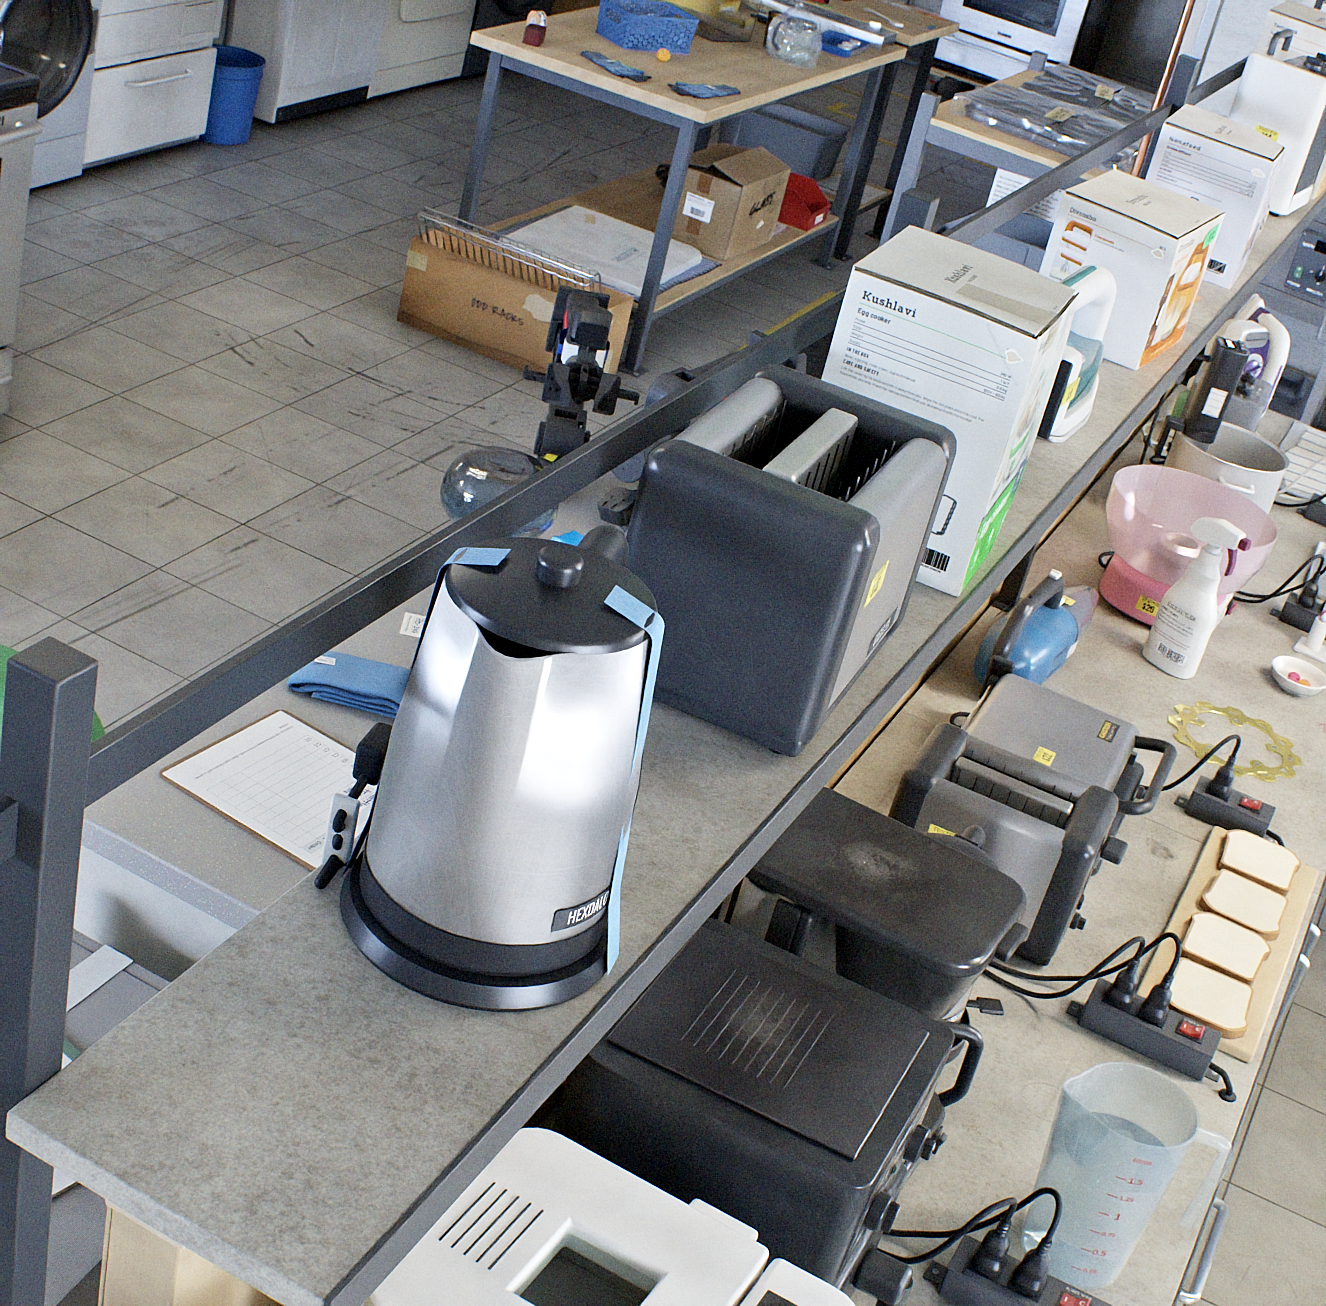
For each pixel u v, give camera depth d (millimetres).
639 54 6299
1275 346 4285
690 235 6844
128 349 5663
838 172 8165
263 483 5143
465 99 8629
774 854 1979
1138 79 11071
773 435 1543
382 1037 1094
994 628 3052
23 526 4687
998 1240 1941
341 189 7247
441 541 1227
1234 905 2661
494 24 8904
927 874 2009
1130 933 2600
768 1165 1658
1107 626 3376
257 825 2351
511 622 1048
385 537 5040
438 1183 1007
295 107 7780
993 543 1829
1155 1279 2053
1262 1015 2480
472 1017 1125
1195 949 2550
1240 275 2852
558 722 1061
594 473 1413
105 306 5889
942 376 1652
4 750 907
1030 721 2789
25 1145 983
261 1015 1086
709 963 1835
